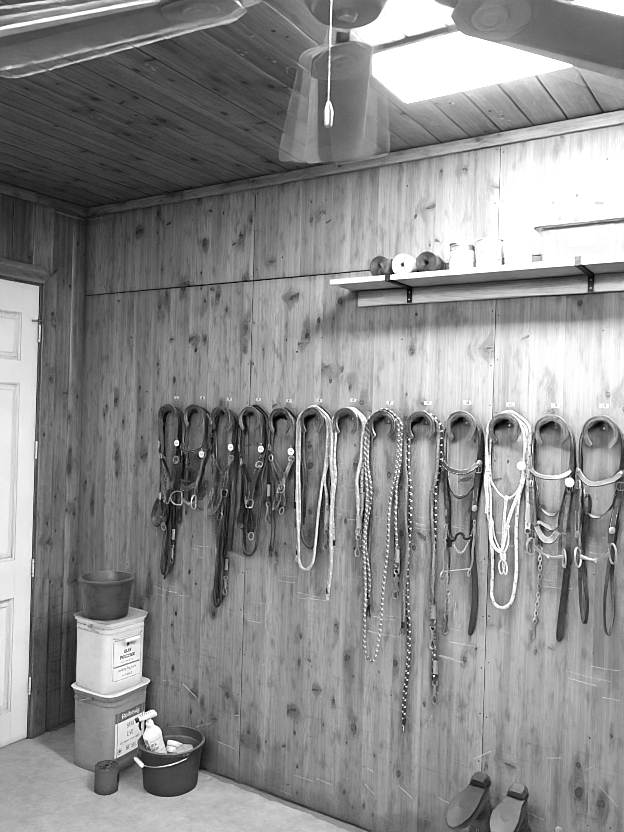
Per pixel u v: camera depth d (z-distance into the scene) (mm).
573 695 2775
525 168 2899
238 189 3655
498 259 2820
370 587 3198
